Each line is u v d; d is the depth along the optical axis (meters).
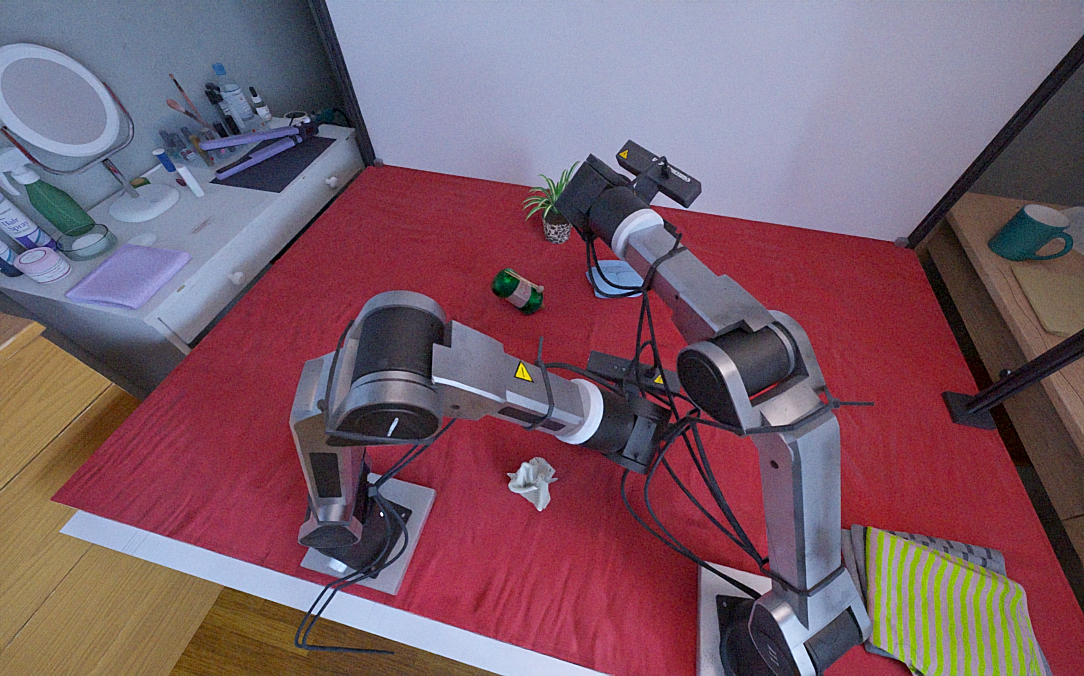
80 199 0.995
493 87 0.950
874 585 0.526
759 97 0.839
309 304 0.851
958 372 0.769
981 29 0.690
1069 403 0.704
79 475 0.631
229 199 1.031
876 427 0.698
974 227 1.001
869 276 0.925
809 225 1.020
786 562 0.361
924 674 0.484
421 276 0.906
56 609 0.745
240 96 1.232
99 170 1.019
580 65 0.873
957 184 0.867
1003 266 0.916
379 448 0.664
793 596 0.370
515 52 0.884
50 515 0.709
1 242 0.823
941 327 0.835
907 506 0.619
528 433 0.683
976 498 0.627
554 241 0.970
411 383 0.257
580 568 0.563
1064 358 0.577
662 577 0.557
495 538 0.584
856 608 0.392
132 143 1.074
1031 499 1.239
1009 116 0.767
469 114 1.012
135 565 0.868
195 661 1.053
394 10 0.878
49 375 0.671
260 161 1.130
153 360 0.979
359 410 0.249
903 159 0.862
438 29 0.885
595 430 0.360
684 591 0.548
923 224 0.939
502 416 0.326
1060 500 0.711
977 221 1.016
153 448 0.659
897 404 0.725
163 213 0.993
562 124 0.976
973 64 0.725
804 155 0.902
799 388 0.336
